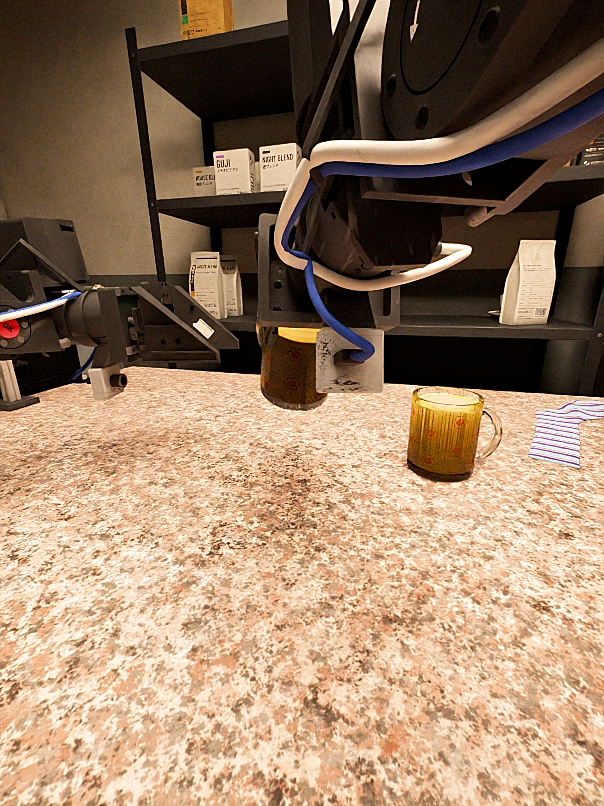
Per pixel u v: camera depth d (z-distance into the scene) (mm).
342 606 264
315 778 174
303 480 433
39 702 207
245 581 287
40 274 346
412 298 1292
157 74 1003
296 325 254
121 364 1566
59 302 350
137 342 371
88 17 1308
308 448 518
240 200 983
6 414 665
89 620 255
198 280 1151
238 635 243
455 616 256
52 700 207
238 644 237
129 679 217
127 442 542
